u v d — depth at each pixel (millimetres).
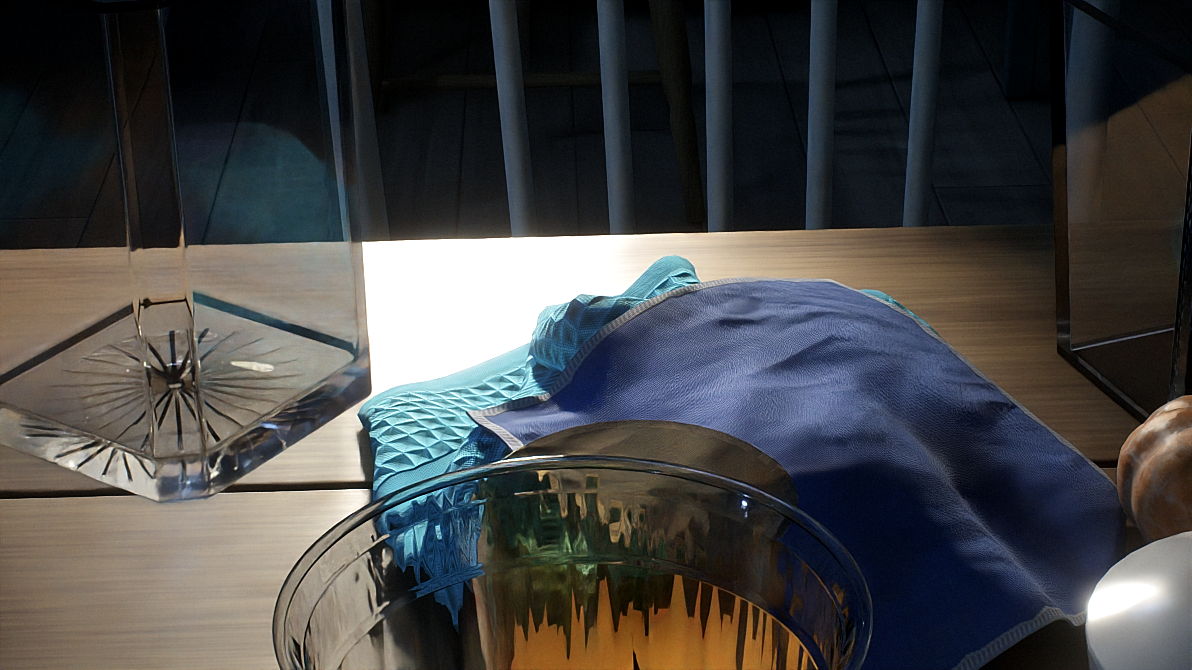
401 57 3198
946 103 3006
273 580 639
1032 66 2994
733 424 620
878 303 714
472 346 762
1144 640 485
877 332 686
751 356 657
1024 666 596
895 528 598
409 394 713
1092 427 706
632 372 652
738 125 2951
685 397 638
